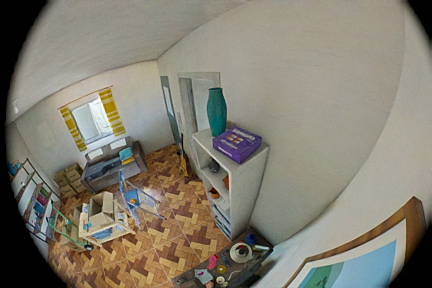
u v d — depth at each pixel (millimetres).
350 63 246
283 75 473
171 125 3209
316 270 125
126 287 537
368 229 95
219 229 1653
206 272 755
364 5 108
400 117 120
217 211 1271
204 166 975
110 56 920
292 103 489
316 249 231
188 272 757
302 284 115
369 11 108
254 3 398
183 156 2350
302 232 547
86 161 2039
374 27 124
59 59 288
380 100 200
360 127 283
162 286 747
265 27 429
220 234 1577
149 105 2872
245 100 717
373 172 192
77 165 1746
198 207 2007
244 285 358
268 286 237
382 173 145
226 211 946
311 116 437
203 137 768
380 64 163
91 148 2092
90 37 335
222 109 663
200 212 1921
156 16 455
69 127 1452
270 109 598
